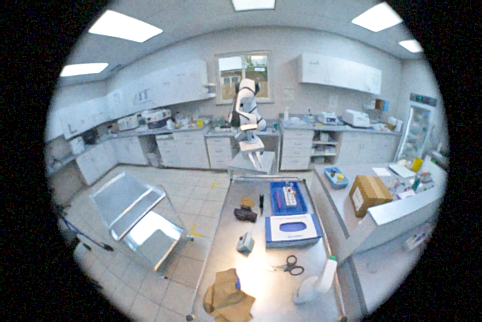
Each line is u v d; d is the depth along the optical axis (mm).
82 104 1622
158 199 851
